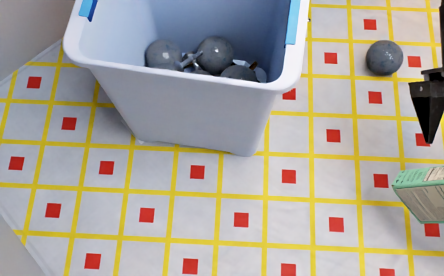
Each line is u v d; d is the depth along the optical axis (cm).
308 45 105.5
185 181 94.4
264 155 96.2
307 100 100.6
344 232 90.5
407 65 103.5
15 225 91.4
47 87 102.2
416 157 95.8
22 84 102.5
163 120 83.7
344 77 102.6
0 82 102.7
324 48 105.2
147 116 83.0
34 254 89.4
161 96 73.6
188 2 88.6
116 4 79.2
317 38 106.2
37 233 90.8
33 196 93.5
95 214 92.1
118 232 90.8
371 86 101.7
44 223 91.5
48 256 89.3
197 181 94.4
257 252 89.3
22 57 102.3
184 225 91.2
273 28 90.5
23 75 103.3
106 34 76.6
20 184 94.4
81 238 90.4
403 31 106.7
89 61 65.8
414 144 96.9
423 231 90.4
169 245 89.8
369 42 105.7
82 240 90.3
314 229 90.7
